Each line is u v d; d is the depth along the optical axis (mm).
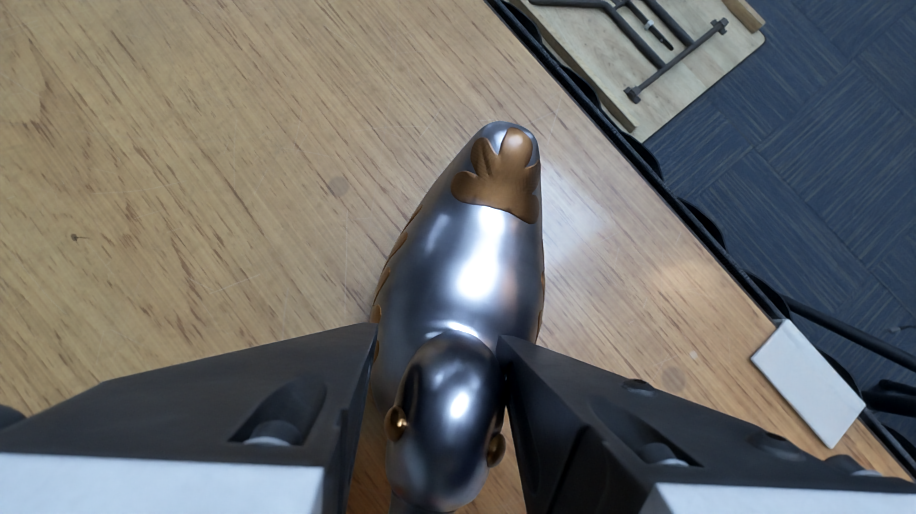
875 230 1400
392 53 218
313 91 211
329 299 193
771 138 1431
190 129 202
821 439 200
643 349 201
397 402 85
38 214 188
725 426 59
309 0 220
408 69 217
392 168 207
